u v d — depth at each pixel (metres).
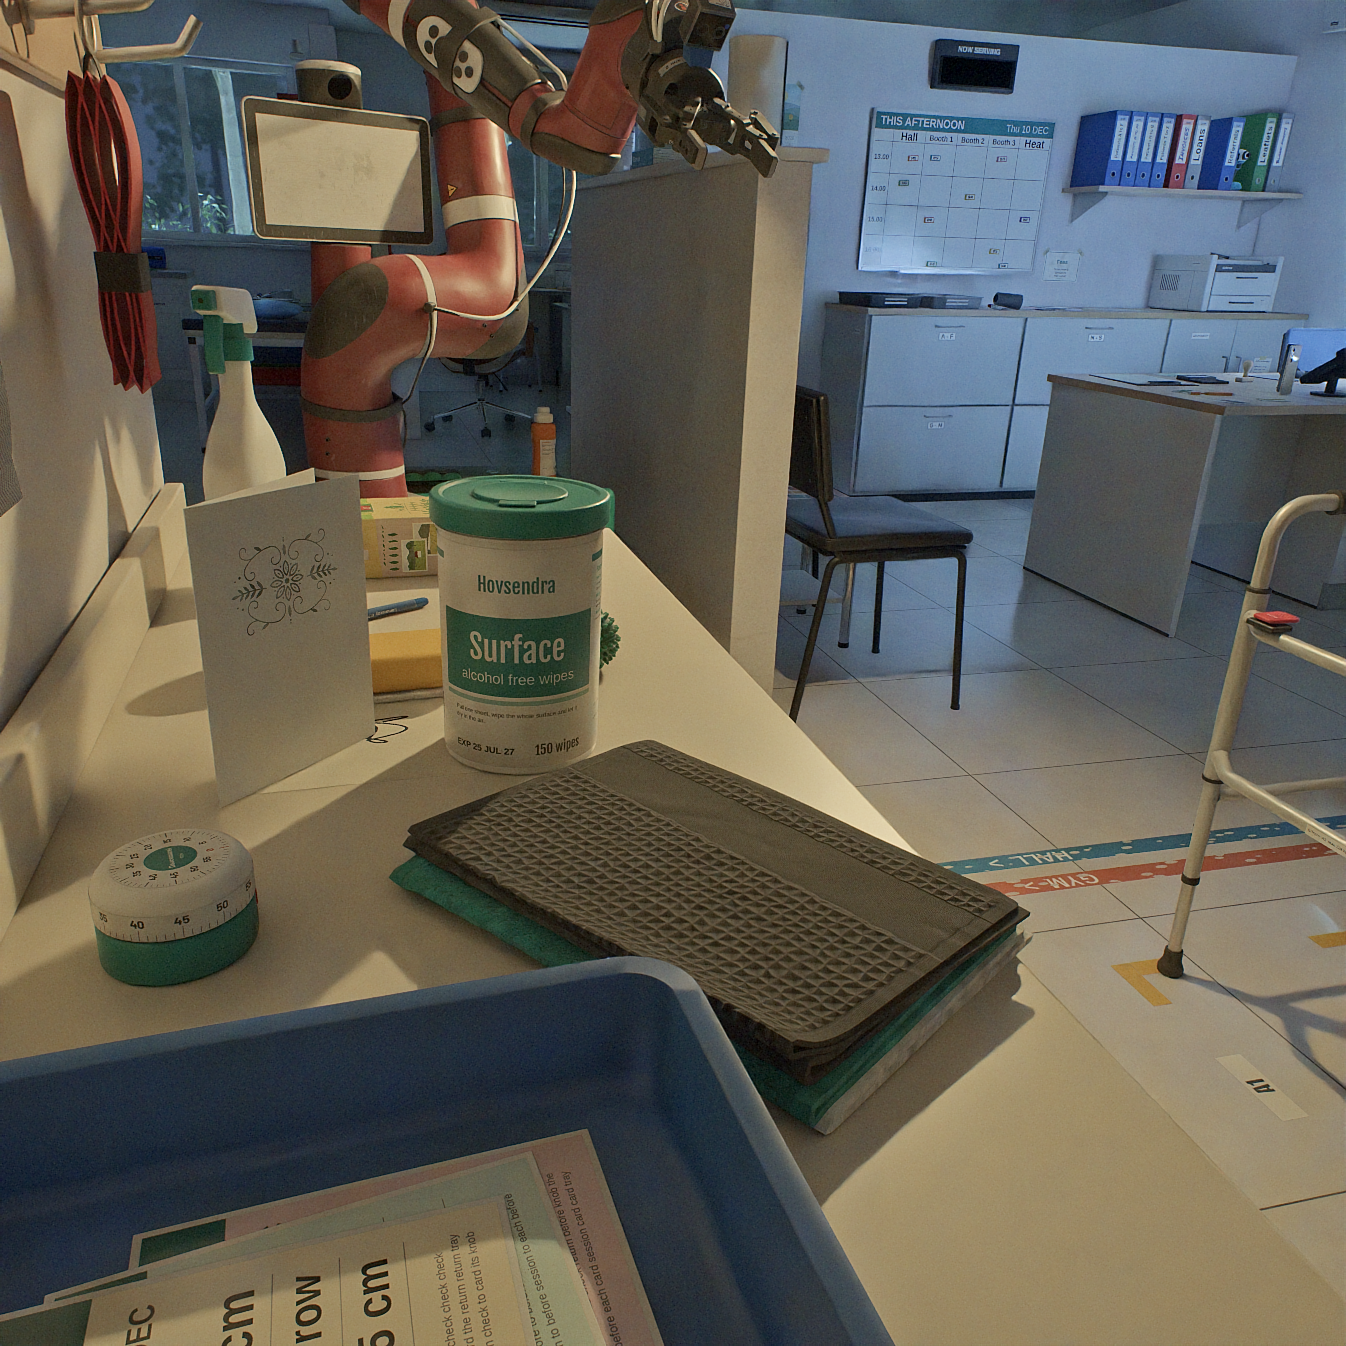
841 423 5.351
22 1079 0.373
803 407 2.608
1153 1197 0.406
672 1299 0.356
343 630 0.706
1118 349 5.424
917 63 5.168
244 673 0.643
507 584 0.654
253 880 0.522
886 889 0.540
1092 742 2.797
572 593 0.672
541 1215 0.379
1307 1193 1.468
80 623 0.757
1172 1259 0.382
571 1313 0.345
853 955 0.488
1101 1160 0.421
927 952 0.493
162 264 7.409
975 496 5.549
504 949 0.530
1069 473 4.039
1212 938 2.004
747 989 0.460
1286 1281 0.377
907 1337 0.350
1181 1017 1.791
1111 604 3.862
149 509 1.069
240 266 7.845
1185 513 3.500
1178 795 2.536
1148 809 2.465
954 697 2.953
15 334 0.693
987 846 2.281
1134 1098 0.453
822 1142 0.423
